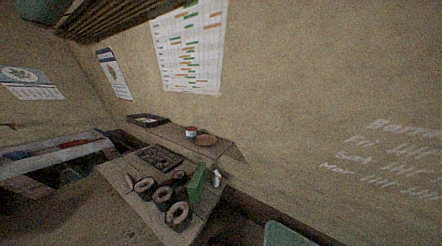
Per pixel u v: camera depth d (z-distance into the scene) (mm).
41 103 1208
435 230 377
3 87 1012
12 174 946
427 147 293
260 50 369
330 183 482
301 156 487
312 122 399
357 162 391
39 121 1241
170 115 866
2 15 902
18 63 1027
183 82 617
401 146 316
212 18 391
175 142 595
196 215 626
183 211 498
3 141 1111
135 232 941
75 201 1145
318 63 317
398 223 425
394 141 319
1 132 1085
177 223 453
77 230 926
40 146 1280
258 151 597
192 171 943
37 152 1240
